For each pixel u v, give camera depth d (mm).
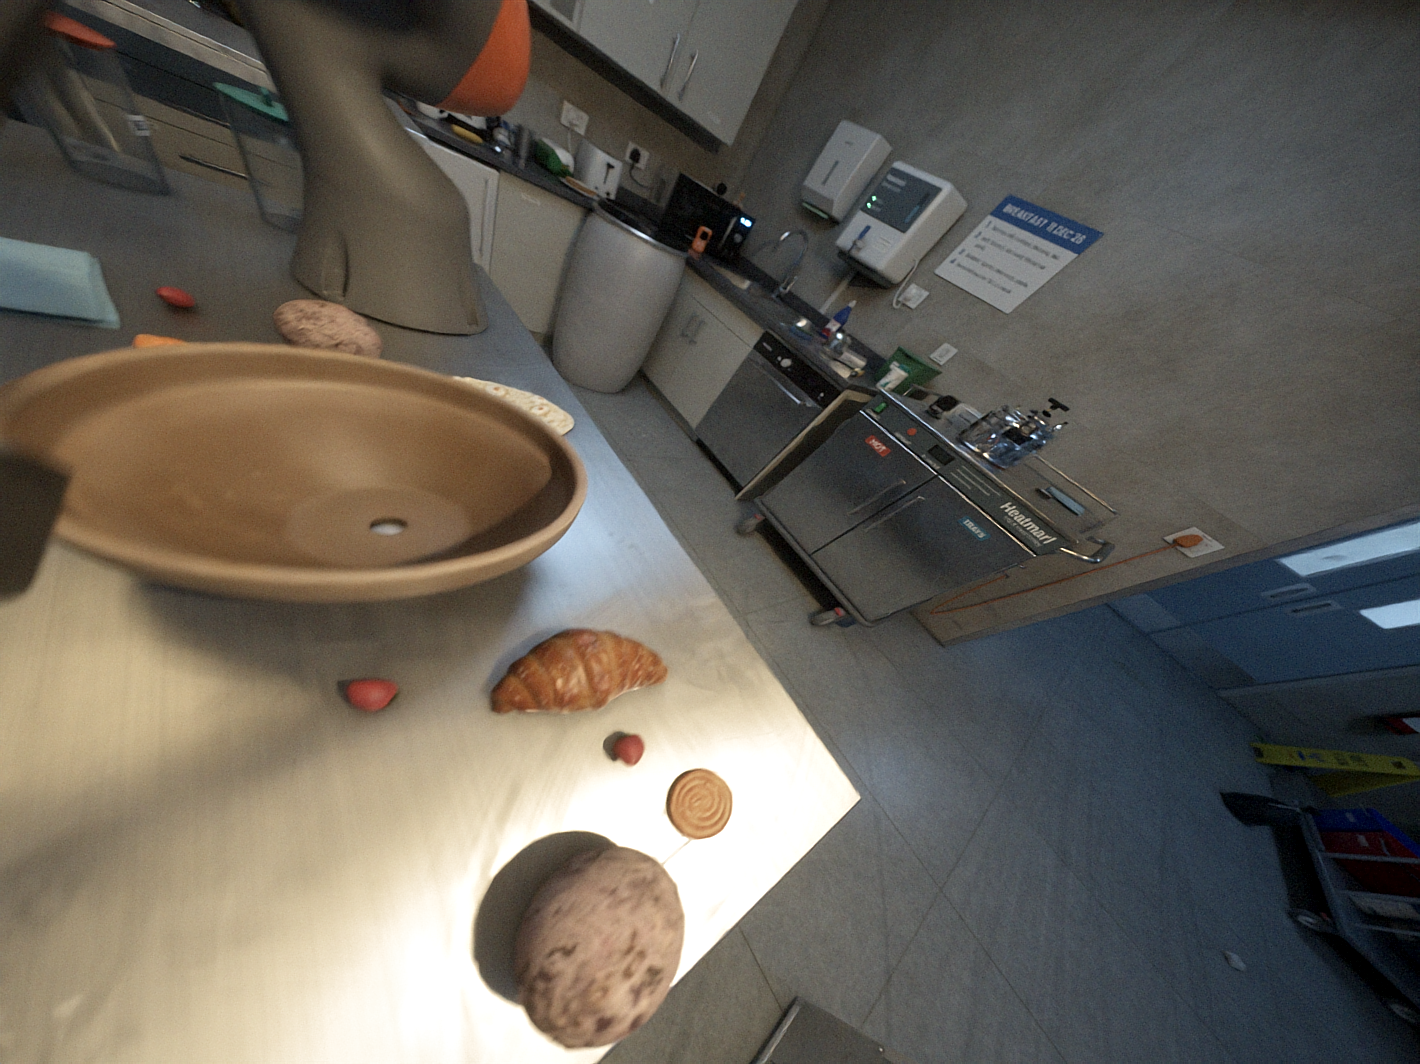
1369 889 1947
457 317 606
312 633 277
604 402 2273
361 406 340
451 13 349
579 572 412
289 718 242
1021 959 1123
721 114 1875
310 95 395
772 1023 811
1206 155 1197
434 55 388
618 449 2005
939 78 1623
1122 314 1383
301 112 409
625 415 2276
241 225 573
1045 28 1385
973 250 1646
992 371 1683
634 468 1952
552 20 1569
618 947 187
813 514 1664
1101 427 1475
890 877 1120
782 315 1986
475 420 374
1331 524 1163
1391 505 1090
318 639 276
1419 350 1021
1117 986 1193
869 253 1757
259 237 572
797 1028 780
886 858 1153
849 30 1827
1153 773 2106
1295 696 3128
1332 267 1085
